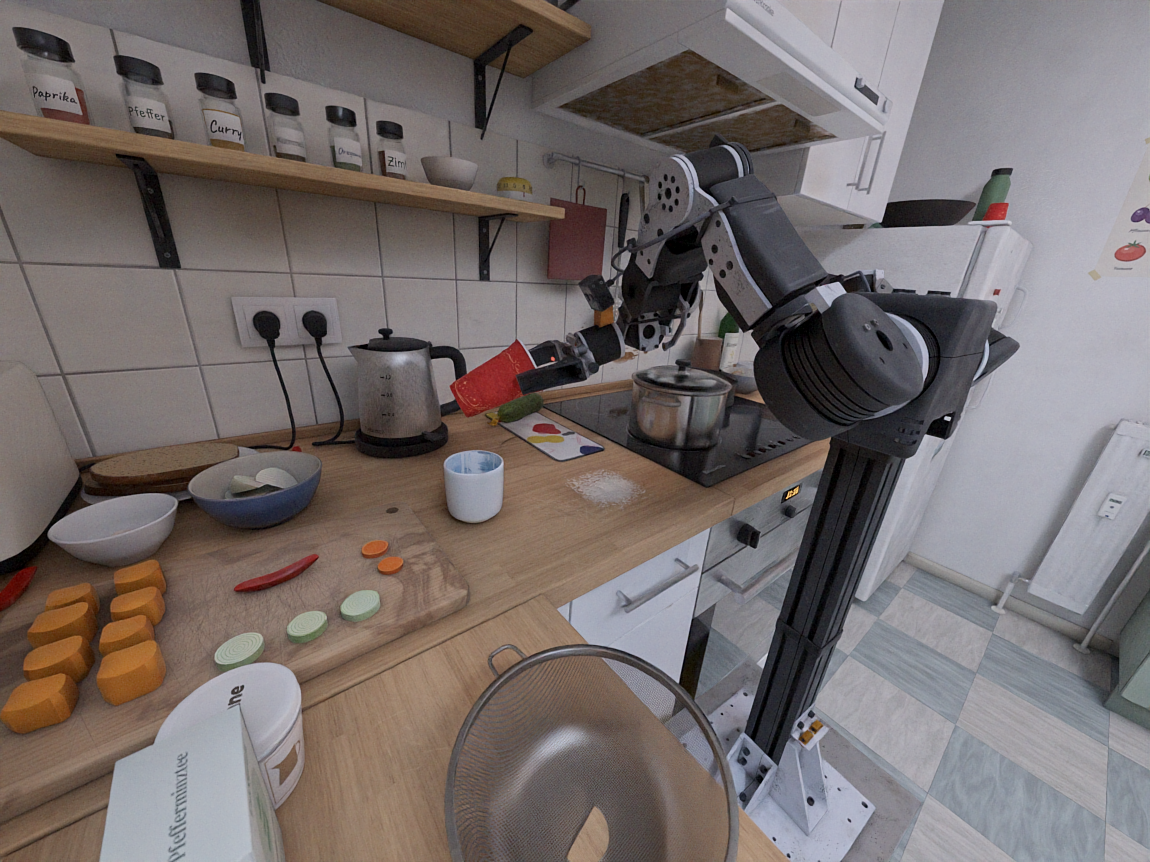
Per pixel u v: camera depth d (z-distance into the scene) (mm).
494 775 269
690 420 817
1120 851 998
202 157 502
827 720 1266
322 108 675
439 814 264
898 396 311
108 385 624
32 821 248
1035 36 1453
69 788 261
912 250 1382
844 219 1376
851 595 550
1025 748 1218
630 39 659
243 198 651
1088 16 1360
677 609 722
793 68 651
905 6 1074
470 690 342
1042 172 1495
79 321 587
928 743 1217
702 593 765
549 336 1089
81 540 451
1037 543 1673
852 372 311
